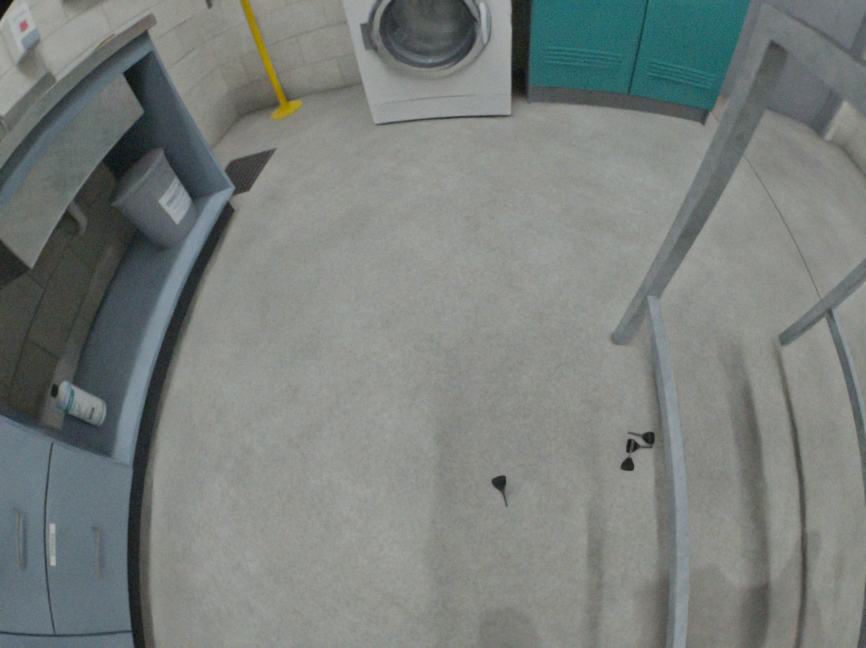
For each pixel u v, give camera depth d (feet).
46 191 1.013
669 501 1.671
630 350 2.806
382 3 2.653
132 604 1.547
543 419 2.586
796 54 0.566
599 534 2.201
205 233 3.146
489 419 2.597
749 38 3.848
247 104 5.161
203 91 4.070
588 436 2.517
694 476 2.332
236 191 4.012
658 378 1.966
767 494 2.198
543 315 2.964
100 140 1.453
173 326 2.914
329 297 3.109
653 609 1.912
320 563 2.111
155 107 2.133
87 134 1.273
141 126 2.259
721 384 2.642
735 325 2.883
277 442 2.518
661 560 2.076
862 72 0.359
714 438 2.449
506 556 2.161
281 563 2.086
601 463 2.425
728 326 2.880
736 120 0.994
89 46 1.262
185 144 2.719
